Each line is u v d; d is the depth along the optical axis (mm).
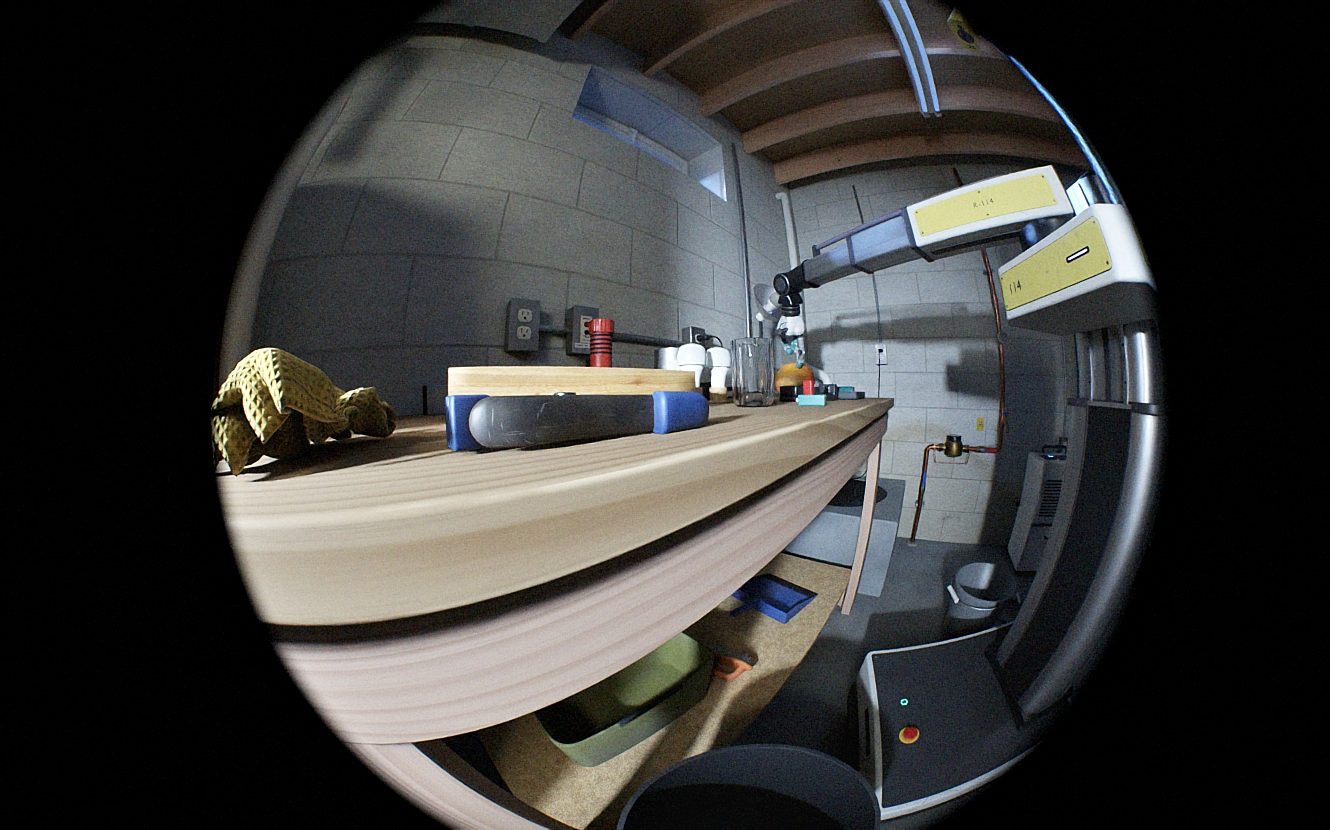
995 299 975
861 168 1425
